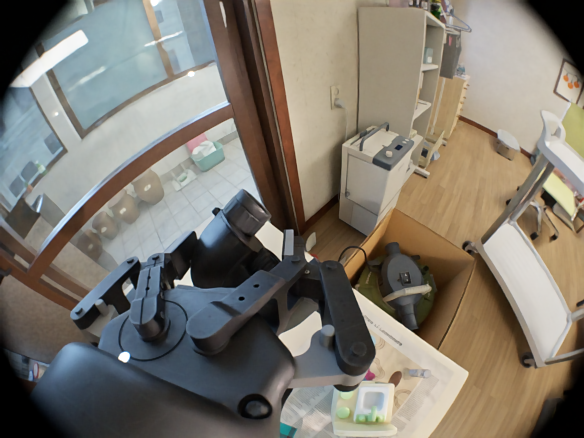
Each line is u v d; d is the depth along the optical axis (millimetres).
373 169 795
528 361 422
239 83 516
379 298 685
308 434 227
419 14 399
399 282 643
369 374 288
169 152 487
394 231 820
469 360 623
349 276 772
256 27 407
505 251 784
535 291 576
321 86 719
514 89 1232
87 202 350
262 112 654
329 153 1026
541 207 906
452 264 647
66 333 572
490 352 602
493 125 1834
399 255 714
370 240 699
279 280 80
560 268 670
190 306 70
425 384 249
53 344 462
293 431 233
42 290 267
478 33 1107
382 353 308
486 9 752
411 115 776
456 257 614
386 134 872
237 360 51
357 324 63
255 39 434
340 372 52
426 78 882
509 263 732
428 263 759
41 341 384
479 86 1650
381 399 198
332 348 61
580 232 722
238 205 128
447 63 1072
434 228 1154
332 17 518
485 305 771
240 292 72
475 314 761
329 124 895
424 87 936
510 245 795
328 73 699
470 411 447
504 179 1355
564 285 581
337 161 1126
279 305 84
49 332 455
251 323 65
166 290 78
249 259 125
